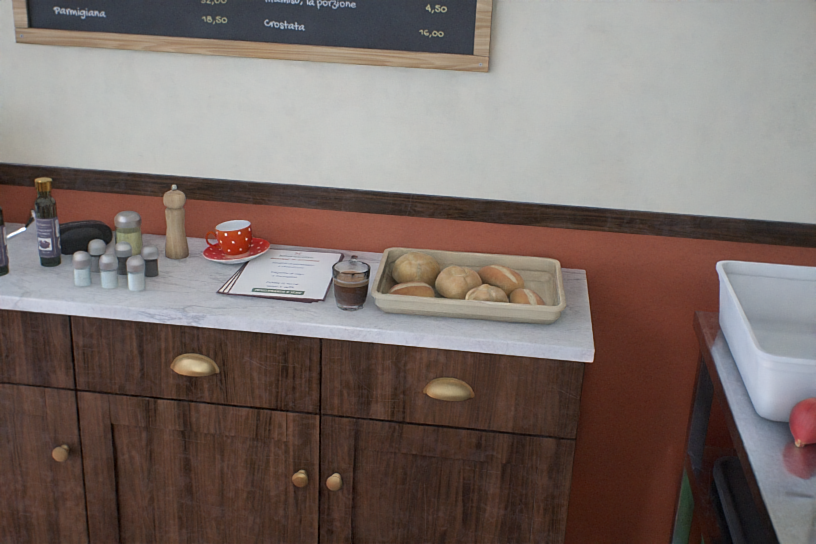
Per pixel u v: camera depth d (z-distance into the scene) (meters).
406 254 2.214
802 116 2.175
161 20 2.263
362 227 2.391
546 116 2.244
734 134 2.206
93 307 2.043
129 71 2.327
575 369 1.974
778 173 2.224
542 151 2.273
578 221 2.305
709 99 2.187
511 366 1.989
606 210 2.288
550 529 2.111
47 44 2.307
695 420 2.285
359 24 2.211
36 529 2.290
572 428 2.021
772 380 1.736
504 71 2.220
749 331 1.800
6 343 2.116
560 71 2.205
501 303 2.006
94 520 2.251
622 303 2.377
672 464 2.510
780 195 2.241
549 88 2.221
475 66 2.203
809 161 2.207
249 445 2.140
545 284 2.241
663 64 2.173
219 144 2.363
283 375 2.061
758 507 1.572
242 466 2.161
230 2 2.230
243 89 2.309
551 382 1.991
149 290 2.122
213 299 2.091
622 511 2.576
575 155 2.267
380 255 2.387
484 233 2.359
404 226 2.377
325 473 2.131
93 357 2.102
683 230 2.282
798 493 1.563
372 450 2.106
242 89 2.309
